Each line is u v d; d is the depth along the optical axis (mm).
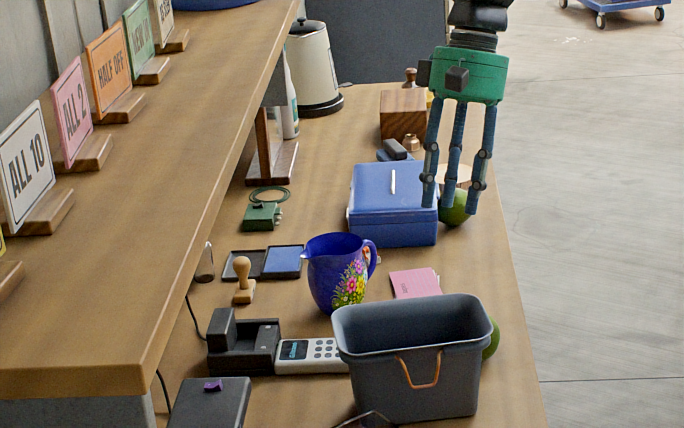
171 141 1060
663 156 4561
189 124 1105
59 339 710
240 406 1324
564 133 4908
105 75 1116
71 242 853
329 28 4345
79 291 773
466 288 1766
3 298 764
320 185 2227
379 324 1458
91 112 1123
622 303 3434
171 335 1694
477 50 1322
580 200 4203
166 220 880
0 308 757
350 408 1472
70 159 979
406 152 2252
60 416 792
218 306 1772
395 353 1355
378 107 2672
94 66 1085
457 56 1311
